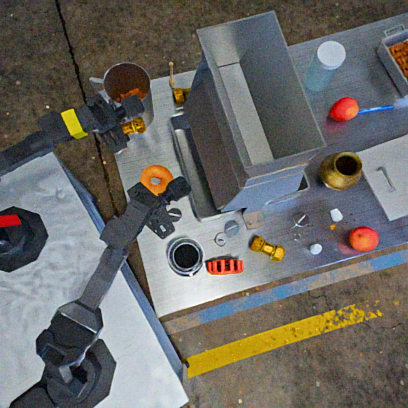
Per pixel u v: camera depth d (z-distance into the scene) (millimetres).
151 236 1095
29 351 1145
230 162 884
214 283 1068
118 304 1190
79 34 2148
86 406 1106
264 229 1119
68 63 2097
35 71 2072
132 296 1198
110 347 1156
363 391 1729
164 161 1161
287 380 1721
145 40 2163
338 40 1308
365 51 1301
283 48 811
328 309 1813
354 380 1738
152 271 1068
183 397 1130
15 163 833
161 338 1531
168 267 1074
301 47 1295
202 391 1691
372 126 1228
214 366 1719
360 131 1222
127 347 1158
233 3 2258
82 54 2117
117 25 2178
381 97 1257
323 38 1308
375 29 1325
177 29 2194
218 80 836
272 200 1056
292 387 1715
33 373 1130
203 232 1107
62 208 1263
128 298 1196
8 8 2161
